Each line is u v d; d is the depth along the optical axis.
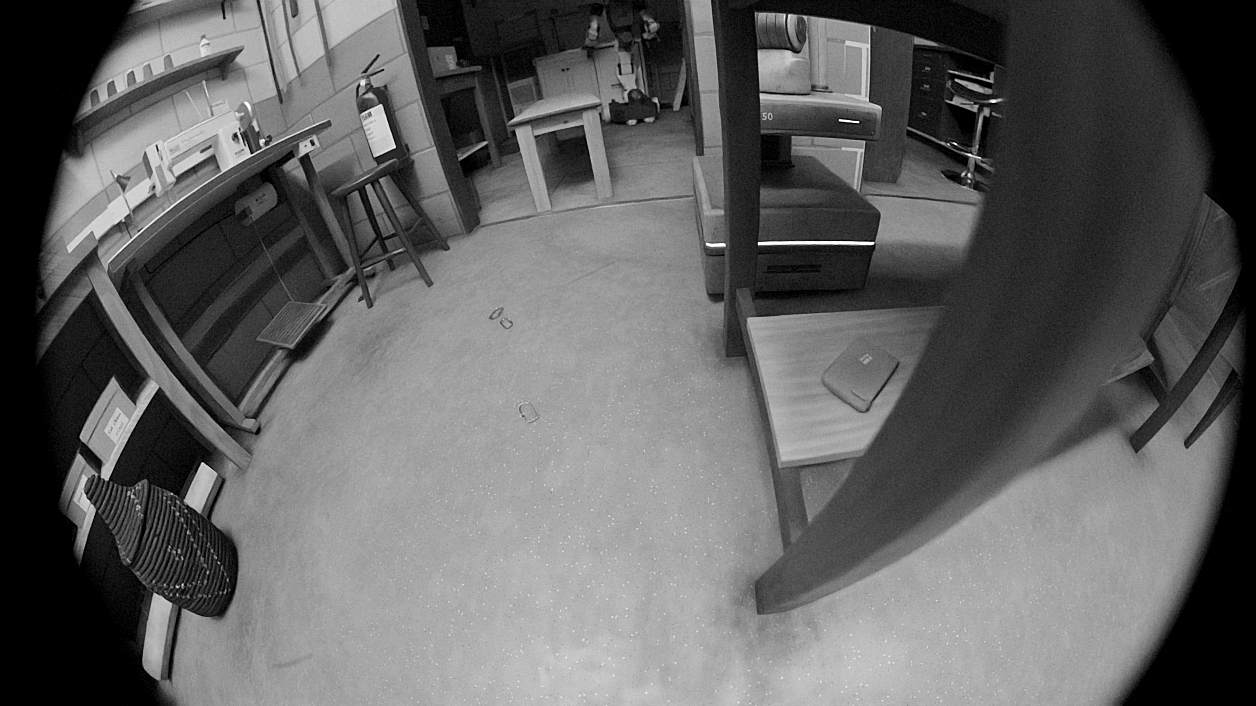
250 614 0.311
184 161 0.499
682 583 0.445
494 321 0.978
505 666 0.357
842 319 0.522
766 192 0.795
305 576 0.425
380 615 0.397
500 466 0.630
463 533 0.529
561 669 0.357
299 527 0.511
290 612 0.353
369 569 0.462
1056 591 0.216
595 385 0.756
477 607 0.428
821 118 0.621
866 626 0.334
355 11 0.755
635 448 0.632
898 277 0.896
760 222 0.737
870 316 0.517
